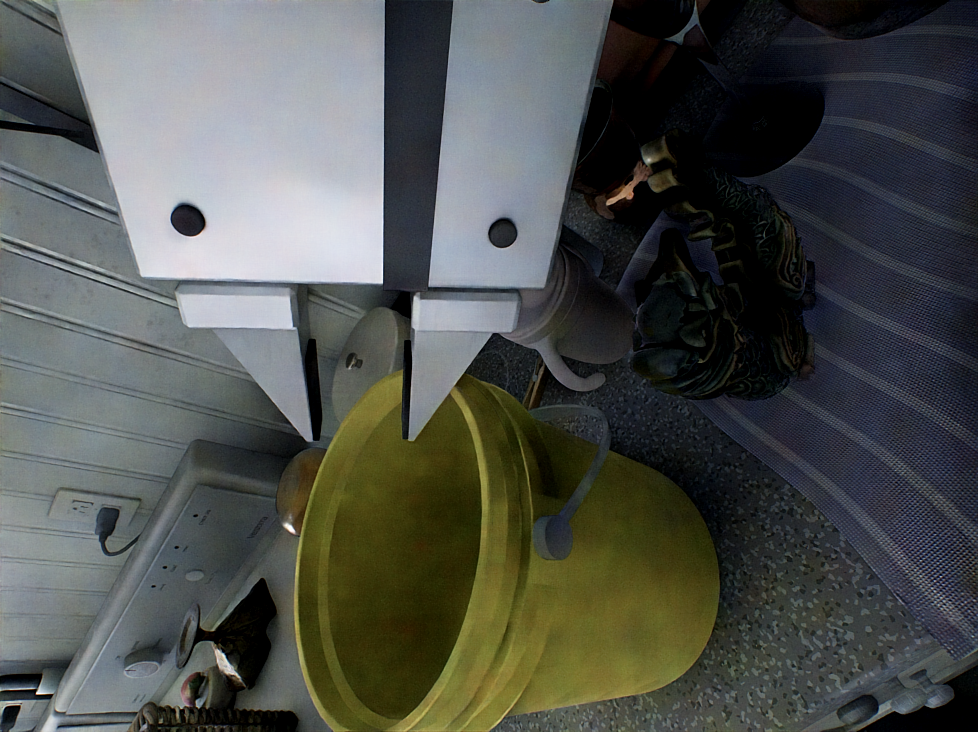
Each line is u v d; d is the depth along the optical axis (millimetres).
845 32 348
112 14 85
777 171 370
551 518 206
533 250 119
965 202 282
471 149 104
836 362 306
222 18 87
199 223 105
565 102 100
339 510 336
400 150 97
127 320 685
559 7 91
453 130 101
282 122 97
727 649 307
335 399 675
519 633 213
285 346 140
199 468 731
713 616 311
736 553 318
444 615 351
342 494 337
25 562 888
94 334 683
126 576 830
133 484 854
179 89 92
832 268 323
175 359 739
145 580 815
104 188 586
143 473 846
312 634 295
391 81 88
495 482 217
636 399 406
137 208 104
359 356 654
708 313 249
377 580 338
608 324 389
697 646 307
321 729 592
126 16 85
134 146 97
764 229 306
